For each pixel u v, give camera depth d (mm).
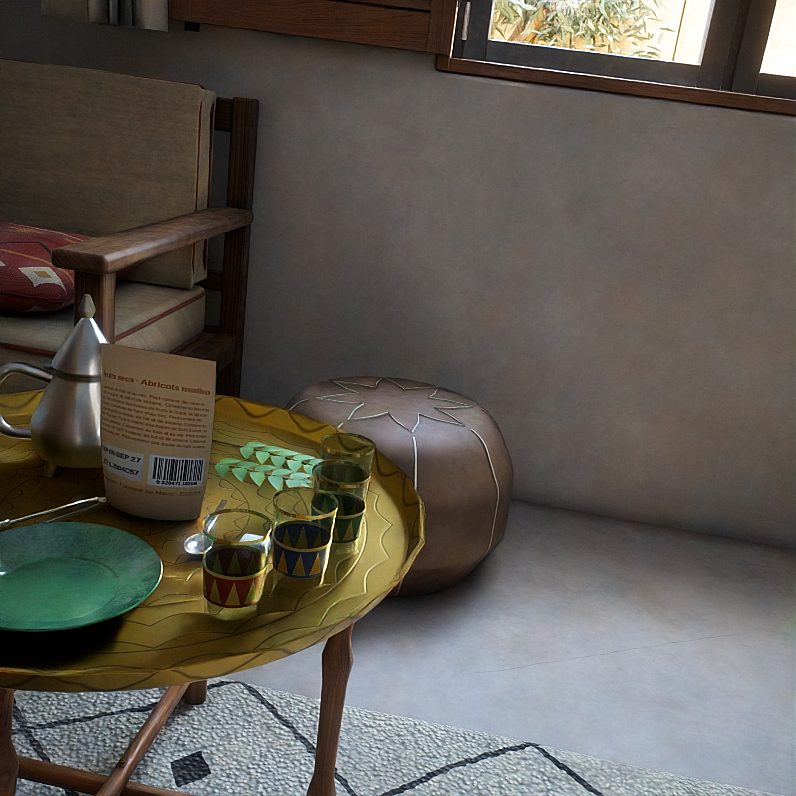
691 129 1725
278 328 1988
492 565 1717
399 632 1462
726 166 1736
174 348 1713
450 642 1453
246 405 1147
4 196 1778
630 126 1741
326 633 703
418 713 1274
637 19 3942
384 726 1228
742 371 1852
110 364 842
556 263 1846
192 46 1829
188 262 1758
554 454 1975
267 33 1798
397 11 1707
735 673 1470
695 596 1700
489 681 1367
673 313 1838
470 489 1493
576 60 1897
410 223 1869
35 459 964
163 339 1636
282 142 1860
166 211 1733
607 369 1897
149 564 754
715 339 1841
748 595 1729
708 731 1317
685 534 1959
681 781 1195
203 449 849
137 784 997
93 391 904
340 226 1895
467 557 1531
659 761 1241
